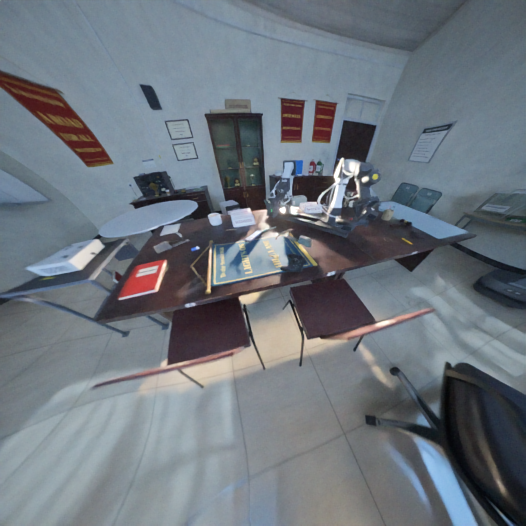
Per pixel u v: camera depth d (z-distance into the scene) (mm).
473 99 1602
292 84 1898
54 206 1922
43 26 1320
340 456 587
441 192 2109
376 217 1189
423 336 1058
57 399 761
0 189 1551
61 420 698
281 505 503
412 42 1881
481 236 1773
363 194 602
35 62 1392
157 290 631
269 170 2917
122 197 2437
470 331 1039
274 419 730
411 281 1559
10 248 1487
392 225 1096
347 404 768
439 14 1698
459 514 515
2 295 551
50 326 1144
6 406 765
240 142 2140
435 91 1830
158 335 1139
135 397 779
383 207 1513
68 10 1298
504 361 863
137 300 586
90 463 596
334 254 821
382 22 1640
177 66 1521
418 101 1994
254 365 979
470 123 1633
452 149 1811
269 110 2112
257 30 1498
